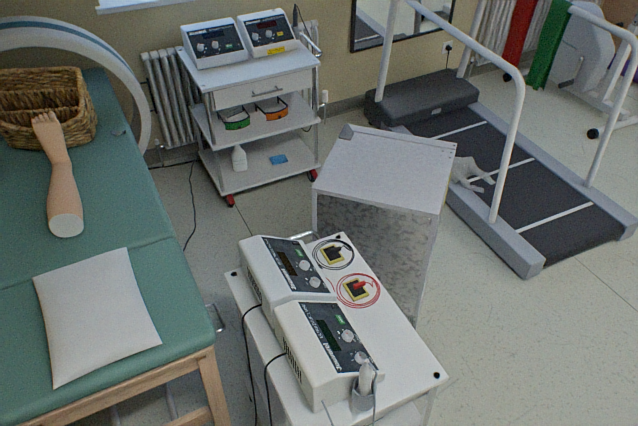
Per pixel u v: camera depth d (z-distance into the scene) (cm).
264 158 329.4
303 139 368.0
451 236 301.6
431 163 210.1
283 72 273.1
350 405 143.7
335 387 137.2
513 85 418.3
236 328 256.5
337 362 138.5
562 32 297.2
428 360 153.6
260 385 185.0
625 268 285.8
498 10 385.0
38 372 162.4
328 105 382.4
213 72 270.7
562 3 287.9
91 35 255.4
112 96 272.1
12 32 230.2
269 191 328.6
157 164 346.5
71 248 197.8
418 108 353.3
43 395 157.3
